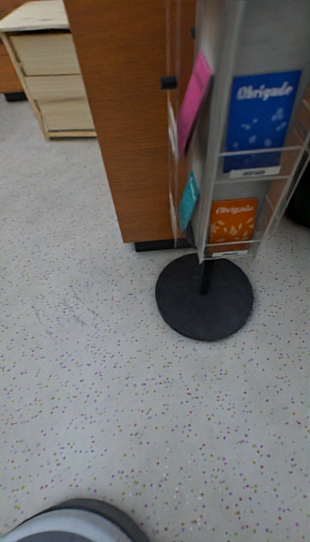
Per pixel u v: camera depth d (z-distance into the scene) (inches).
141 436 34.15
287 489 30.16
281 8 12.85
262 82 15.36
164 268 47.00
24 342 42.59
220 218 24.23
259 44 14.00
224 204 23.35
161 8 21.95
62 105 68.64
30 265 51.38
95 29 22.82
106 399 36.97
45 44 57.83
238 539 28.21
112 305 45.20
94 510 25.85
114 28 22.84
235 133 17.26
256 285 45.28
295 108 16.91
